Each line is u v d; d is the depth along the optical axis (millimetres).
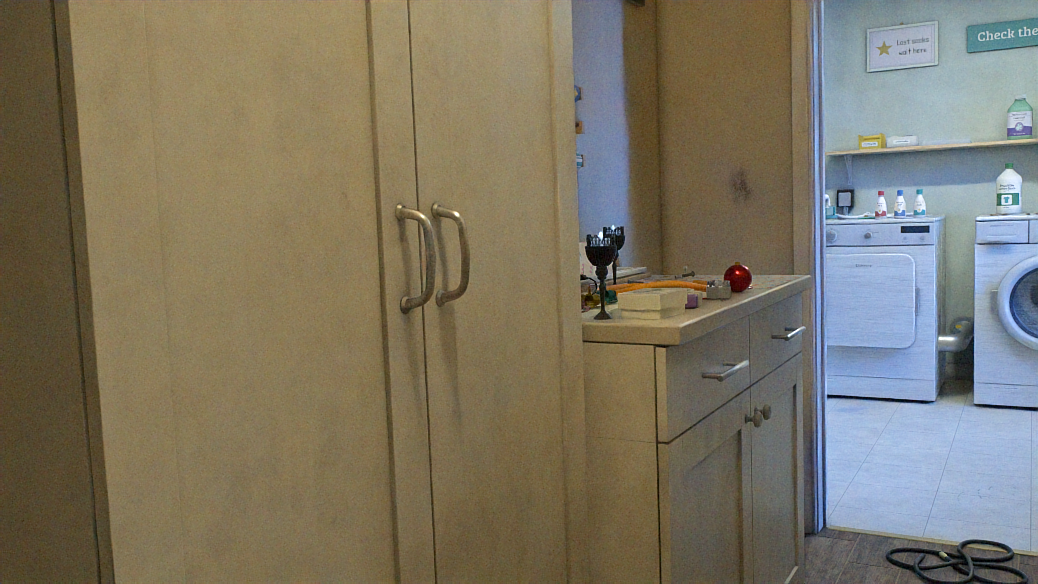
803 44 2892
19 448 785
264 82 892
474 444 1236
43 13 714
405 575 1088
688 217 3143
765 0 2948
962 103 5313
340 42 989
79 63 710
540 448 1402
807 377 2985
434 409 1138
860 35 5546
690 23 3075
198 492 826
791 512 2291
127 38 747
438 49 1138
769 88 2968
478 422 1244
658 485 1501
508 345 1313
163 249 790
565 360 1457
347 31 999
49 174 730
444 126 1151
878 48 5496
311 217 952
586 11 2638
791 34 2904
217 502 845
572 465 1483
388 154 1052
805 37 2889
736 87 3020
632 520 1524
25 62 731
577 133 2481
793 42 2902
